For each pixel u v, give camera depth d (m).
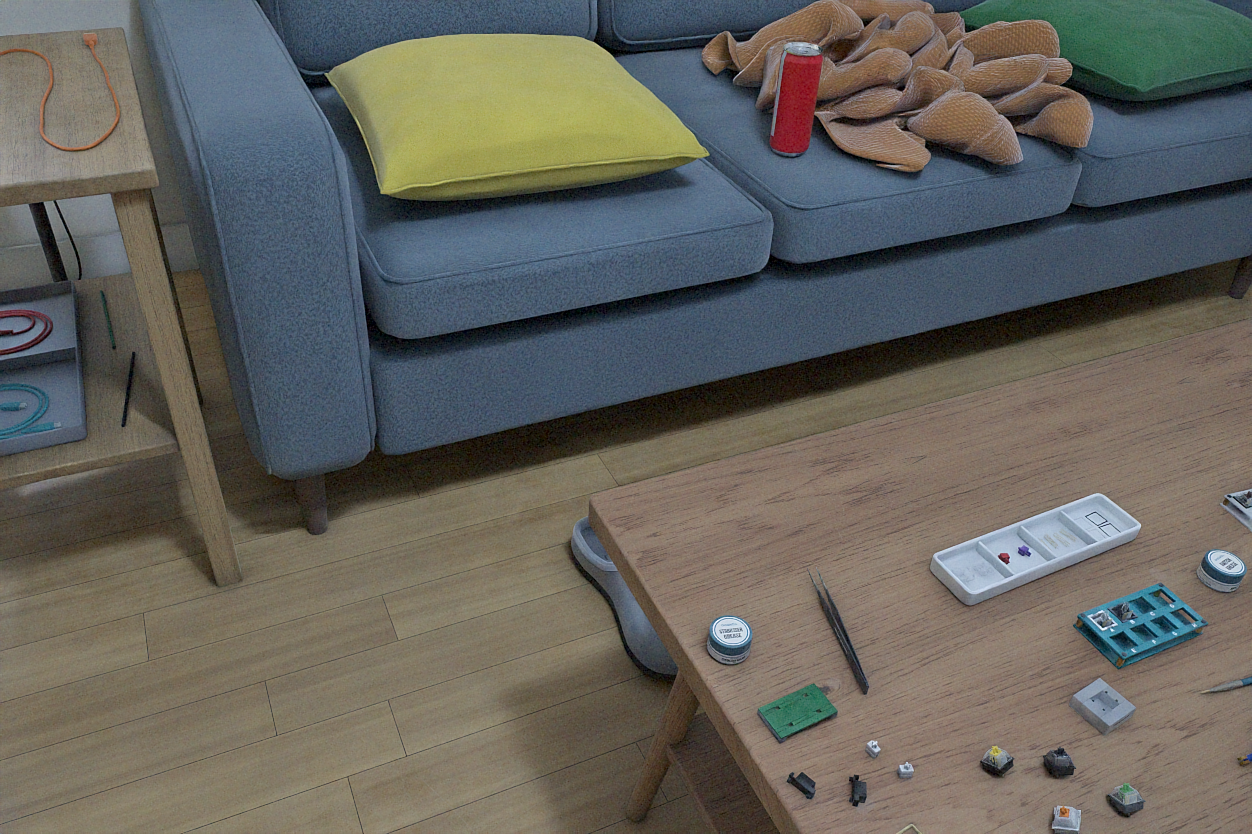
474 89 1.270
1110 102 1.702
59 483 1.475
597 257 1.260
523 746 1.158
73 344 1.331
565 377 1.383
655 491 0.883
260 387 1.181
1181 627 0.766
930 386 1.780
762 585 0.799
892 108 1.485
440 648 1.265
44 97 1.112
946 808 0.649
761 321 1.481
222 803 1.084
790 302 1.484
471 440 1.600
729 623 0.740
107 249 1.898
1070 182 1.553
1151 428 0.992
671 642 0.765
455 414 1.339
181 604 1.303
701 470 0.908
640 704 1.212
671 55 1.801
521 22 1.670
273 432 1.220
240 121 1.042
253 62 1.184
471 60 1.337
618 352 1.398
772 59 1.572
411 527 1.436
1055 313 2.006
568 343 1.353
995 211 1.516
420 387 1.292
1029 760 0.681
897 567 0.822
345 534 1.419
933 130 1.461
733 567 0.813
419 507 1.470
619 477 1.544
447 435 1.354
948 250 1.569
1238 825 0.649
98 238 1.880
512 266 1.221
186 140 1.077
